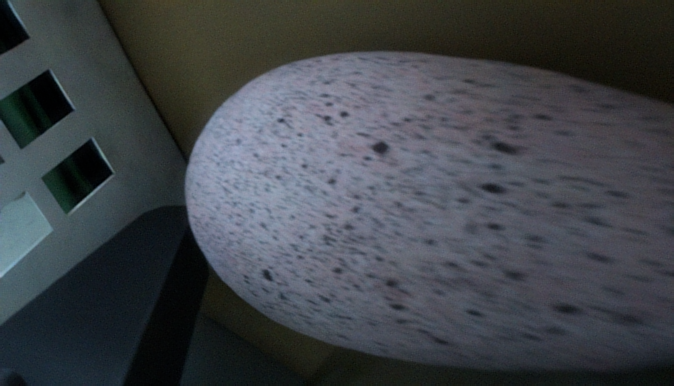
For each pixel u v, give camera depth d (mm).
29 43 148
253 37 114
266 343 247
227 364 271
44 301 89
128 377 66
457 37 84
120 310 79
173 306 88
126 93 168
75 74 157
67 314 83
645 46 78
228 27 119
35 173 146
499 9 80
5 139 141
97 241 158
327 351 194
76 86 157
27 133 185
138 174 170
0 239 442
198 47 134
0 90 141
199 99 150
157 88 169
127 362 67
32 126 181
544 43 80
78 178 199
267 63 115
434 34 85
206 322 311
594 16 77
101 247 104
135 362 68
